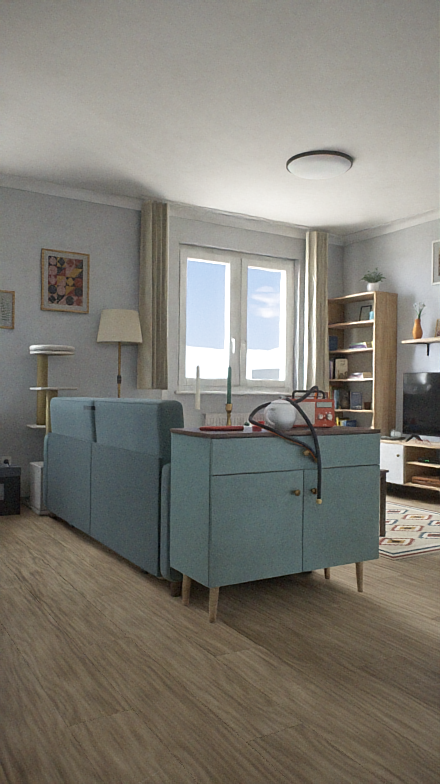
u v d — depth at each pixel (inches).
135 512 119.32
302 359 251.90
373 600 108.44
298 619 98.89
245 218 233.69
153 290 209.40
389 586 116.43
